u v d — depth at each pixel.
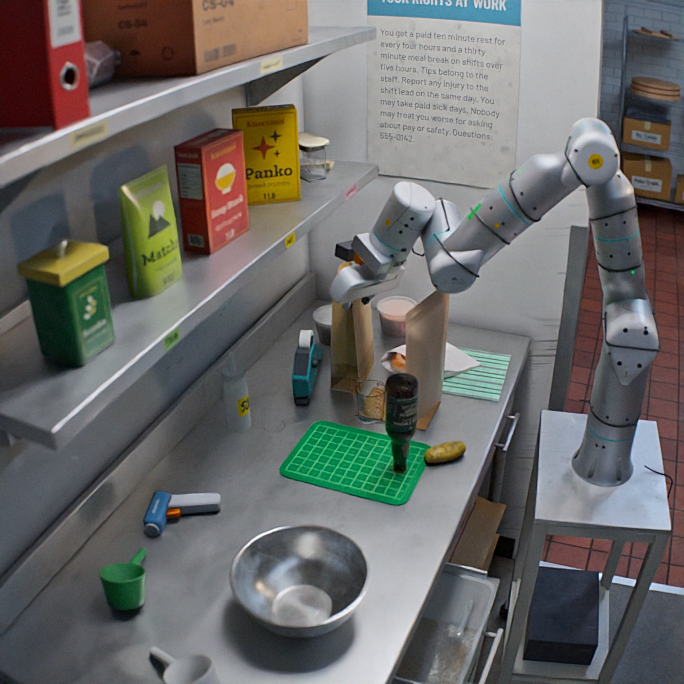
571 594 1.984
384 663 1.167
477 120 1.874
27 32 0.774
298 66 1.673
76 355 1.032
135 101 0.949
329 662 1.171
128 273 1.214
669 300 4.276
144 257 1.199
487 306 2.129
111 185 1.354
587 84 1.708
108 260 1.372
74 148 0.848
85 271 1.004
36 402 0.966
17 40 0.785
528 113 1.811
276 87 1.722
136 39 1.103
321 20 1.900
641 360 1.459
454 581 1.617
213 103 1.624
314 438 1.715
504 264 2.045
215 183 1.341
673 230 5.313
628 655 2.114
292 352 2.056
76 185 1.259
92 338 1.052
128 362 1.054
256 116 1.519
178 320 1.162
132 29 1.096
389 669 1.155
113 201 1.370
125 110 0.924
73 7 0.794
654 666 2.058
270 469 1.625
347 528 1.460
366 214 2.142
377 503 1.523
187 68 1.096
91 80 1.049
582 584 2.014
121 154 1.361
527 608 1.704
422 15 1.787
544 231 1.950
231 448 1.691
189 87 1.049
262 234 1.465
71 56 0.818
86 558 1.376
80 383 1.007
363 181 1.796
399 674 1.634
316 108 2.039
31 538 1.289
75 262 0.991
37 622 1.221
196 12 1.050
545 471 1.690
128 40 1.110
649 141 5.091
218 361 1.848
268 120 1.529
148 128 1.422
